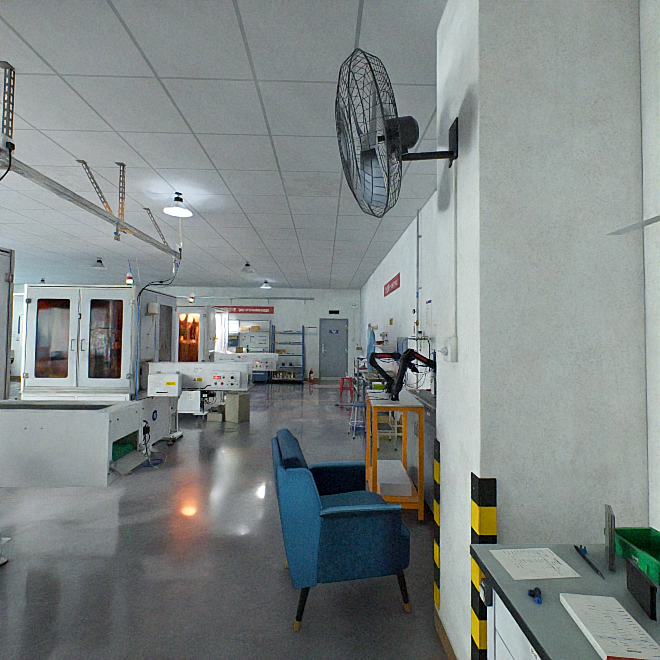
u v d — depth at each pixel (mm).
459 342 1500
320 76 2202
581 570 966
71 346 3661
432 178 3587
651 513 1297
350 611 1853
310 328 11630
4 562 2203
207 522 2723
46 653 1590
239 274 9252
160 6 1745
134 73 2193
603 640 720
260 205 4375
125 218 4915
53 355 3703
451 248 1608
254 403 7599
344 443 4795
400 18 1796
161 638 1675
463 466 1442
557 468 1303
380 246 6272
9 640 1656
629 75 1360
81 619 1782
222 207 4457
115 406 1476
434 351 3749
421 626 1761
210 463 3987
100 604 1883
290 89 2320
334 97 2393
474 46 1382
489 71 1347
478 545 1078
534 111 1346
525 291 1322
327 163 3301
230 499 3112
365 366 10174
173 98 2420
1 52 2041
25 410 1380
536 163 1340
